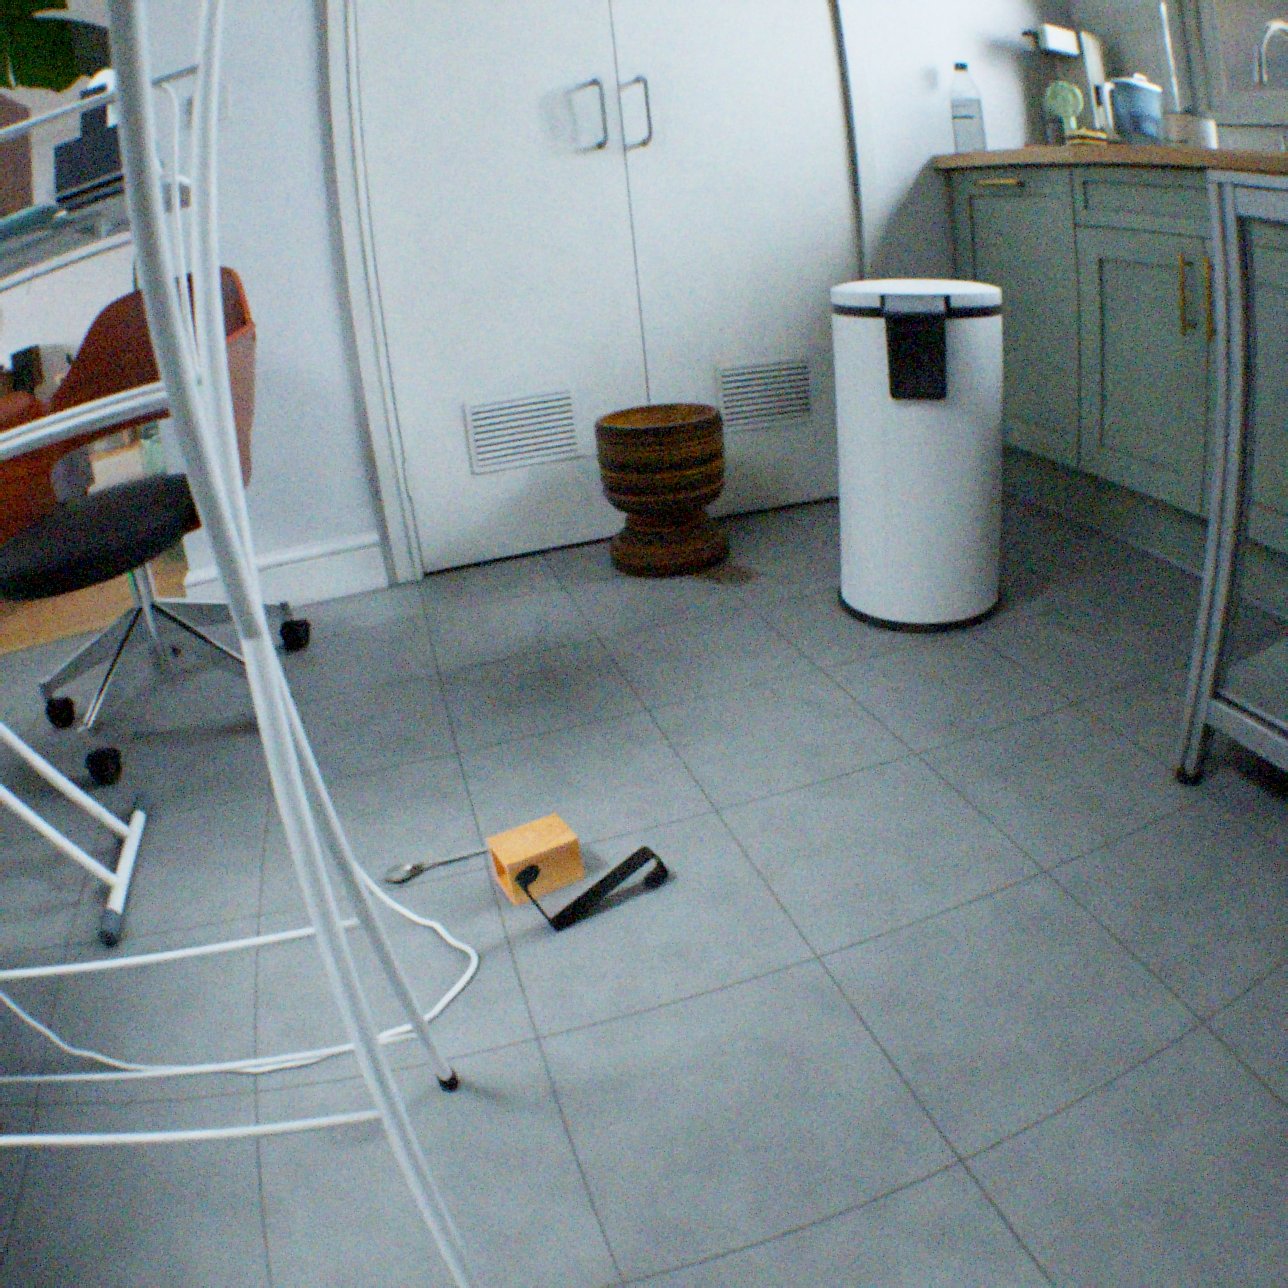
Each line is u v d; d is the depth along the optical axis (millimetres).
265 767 1382
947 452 1475
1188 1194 552
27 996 874
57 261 4729
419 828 1205
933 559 1555
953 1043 787
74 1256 546
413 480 2040
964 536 1541
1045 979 840
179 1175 665
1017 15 1975
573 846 1059
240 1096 774
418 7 1610
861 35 1895
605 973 933
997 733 1281
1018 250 1964
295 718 445
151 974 938
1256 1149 567
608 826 1177
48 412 1505
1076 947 872
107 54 2030
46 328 4884
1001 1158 652
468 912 1040
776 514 2315
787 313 2152
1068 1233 558
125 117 232
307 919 1038
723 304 2099
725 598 1838
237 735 1488
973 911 953
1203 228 1374
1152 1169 591
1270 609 1536
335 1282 576
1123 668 1410
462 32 1668
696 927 987
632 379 2105
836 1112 735
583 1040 847
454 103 1736
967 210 2090
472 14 1655
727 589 1881
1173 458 1668
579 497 2175
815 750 1296
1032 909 939
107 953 968
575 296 1992
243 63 1537
